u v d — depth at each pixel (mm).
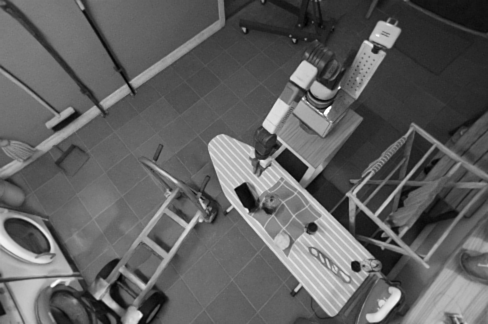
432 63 2852
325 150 1524
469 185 1462
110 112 2704
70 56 2114
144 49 2570
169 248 2204
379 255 2156
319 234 1362
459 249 1264
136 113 2694
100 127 2641
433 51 2911
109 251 2205
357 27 3072
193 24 2790
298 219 1391
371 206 2304
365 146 2514
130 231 2262
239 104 2716
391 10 3160
